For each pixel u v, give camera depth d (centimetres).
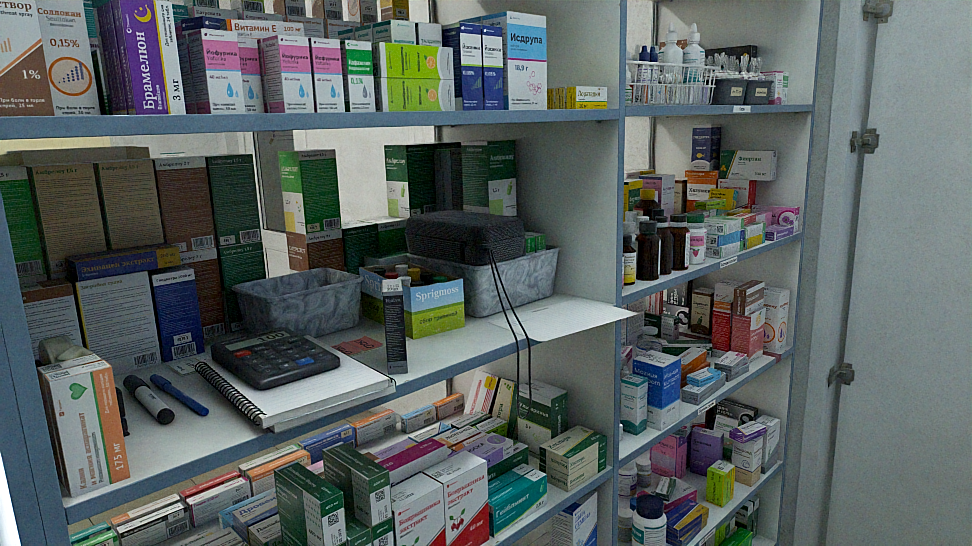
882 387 170.6
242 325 96.9
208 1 89.9
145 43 52.7
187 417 68.1
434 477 86.1
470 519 89.3
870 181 163.9
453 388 139.3
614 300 104.5
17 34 46.7
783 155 157.6
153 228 86.3
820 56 161.4
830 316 167.9
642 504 130.9
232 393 68.9
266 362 73.0
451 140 125.6
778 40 153.7
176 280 83.8
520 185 114.7
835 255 164.4
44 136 47.7
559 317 98.3
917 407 165.5
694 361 143.3
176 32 73.2
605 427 110.7
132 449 61.5
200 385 76.6
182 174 87.9
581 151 103.9
